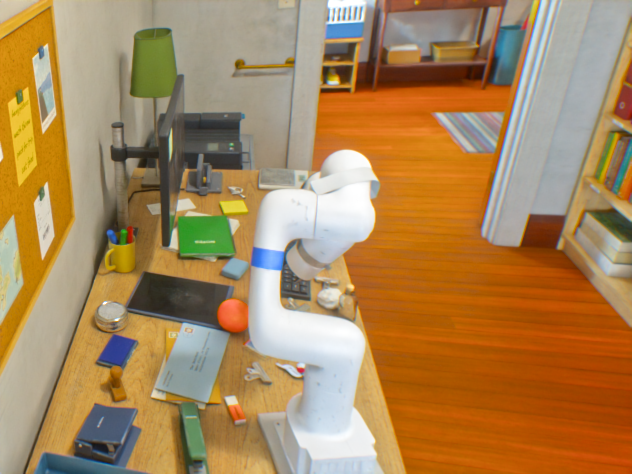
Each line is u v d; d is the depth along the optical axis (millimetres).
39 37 1081
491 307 2386
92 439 1048
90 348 1334
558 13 2278
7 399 1013
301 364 1209
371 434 950
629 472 1703
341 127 4230
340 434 950
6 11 956
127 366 1270
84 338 1366
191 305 1419
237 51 2688
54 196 1206
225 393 1174
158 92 1836
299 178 1939
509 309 2363
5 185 937
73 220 1343
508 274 2559
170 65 1820
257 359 1248
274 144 2841
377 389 1143
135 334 1360
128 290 1515
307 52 2590
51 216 1183
